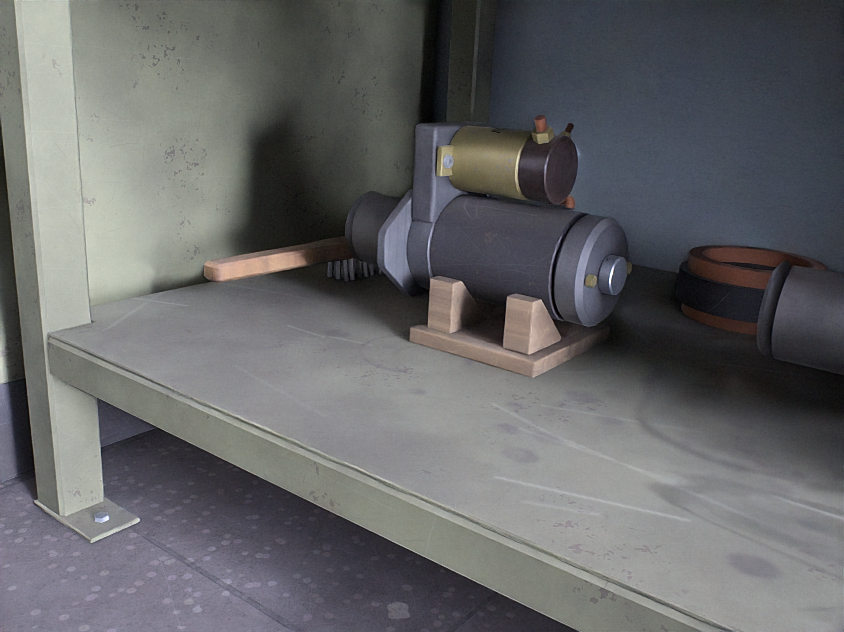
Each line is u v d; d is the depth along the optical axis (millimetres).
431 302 619
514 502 402
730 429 499
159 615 552
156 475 737
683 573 350
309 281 790
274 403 504
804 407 539
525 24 978
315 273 821
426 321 683
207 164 808
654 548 368
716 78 856
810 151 814
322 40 892
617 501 407
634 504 405
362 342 623
